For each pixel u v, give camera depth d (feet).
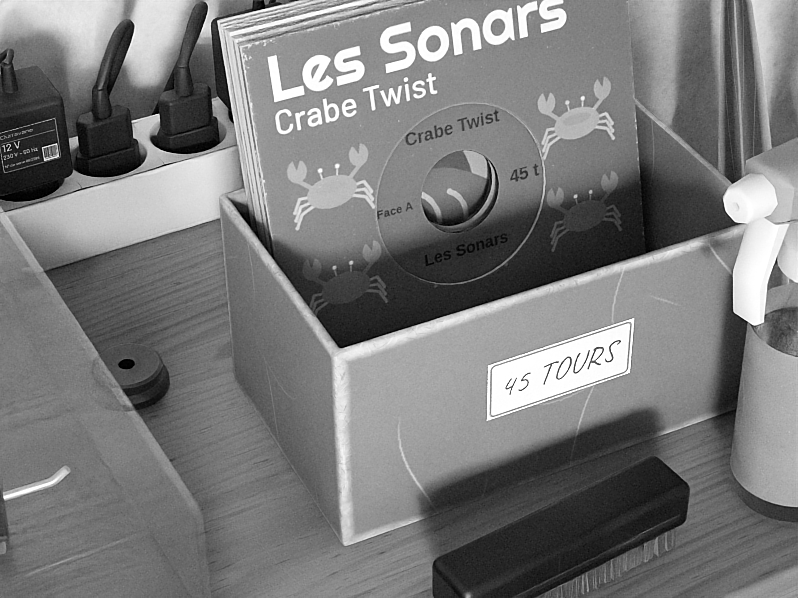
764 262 2.296
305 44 2.541
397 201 2.692
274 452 2.748
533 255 2.815
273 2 3.252
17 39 3.264
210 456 2.743
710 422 2.787
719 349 2.712
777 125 4.324
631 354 2.633
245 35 2.538
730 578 2.533
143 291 3.065
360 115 2.613
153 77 3.441
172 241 3.175
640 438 2.745
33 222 3.044
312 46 2.546
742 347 2.733
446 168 2.772
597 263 2.870
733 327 2.699
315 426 2.549
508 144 2.738
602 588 2.522
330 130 2.601
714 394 2.765
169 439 2.774
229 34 2.535
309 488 2.664
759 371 2.477
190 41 3.112
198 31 3.257
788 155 2.258
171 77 3.310
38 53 3.299
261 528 2.623
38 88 2.987
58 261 3.110
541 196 2.793
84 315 3.016
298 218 2.626
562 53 2.717
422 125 2.667
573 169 2.793
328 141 2.605
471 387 2.525
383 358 2.421
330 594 2.520
